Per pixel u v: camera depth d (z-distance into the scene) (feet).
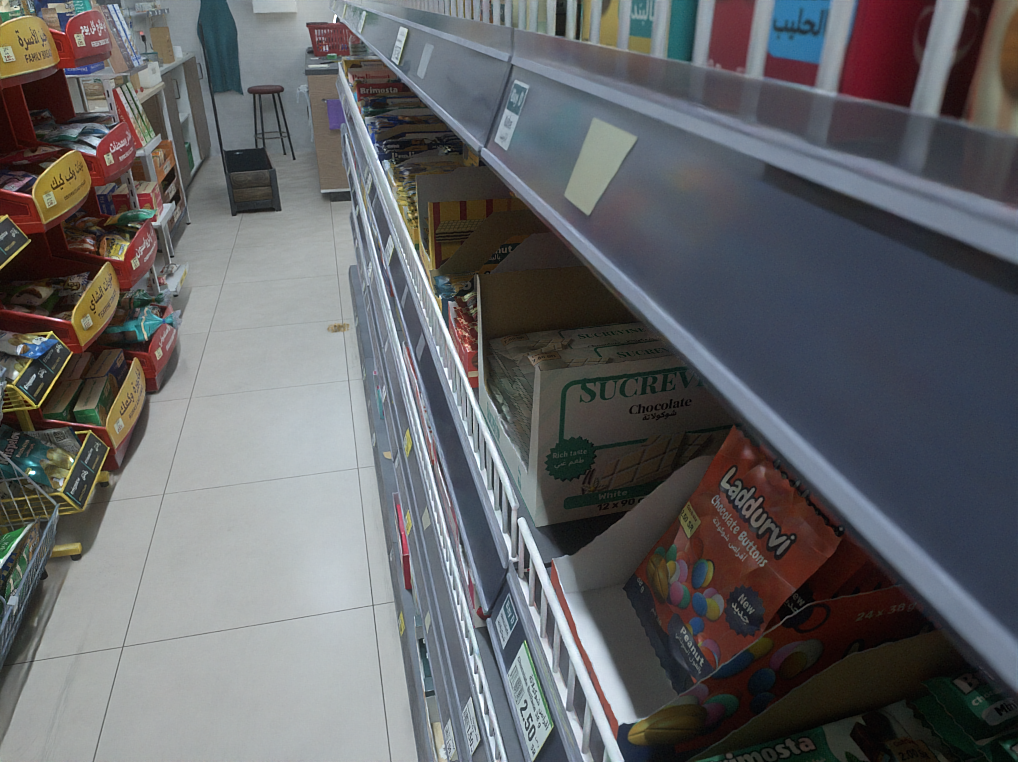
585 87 0.705
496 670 2.381
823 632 1.031
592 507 1.595
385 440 6.859
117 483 7.232
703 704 1.055
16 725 4.813
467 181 3.048
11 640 5.299
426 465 3.237
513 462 1.699
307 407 8.568
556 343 1.865
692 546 1.239
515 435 1.810
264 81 20.538
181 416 8.371
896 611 1.048
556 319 1.959
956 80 0.479
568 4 0.781
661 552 1.319
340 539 6.535
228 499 7.026
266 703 5.018
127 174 9.524
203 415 8.394
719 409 1.551
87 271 7.677
